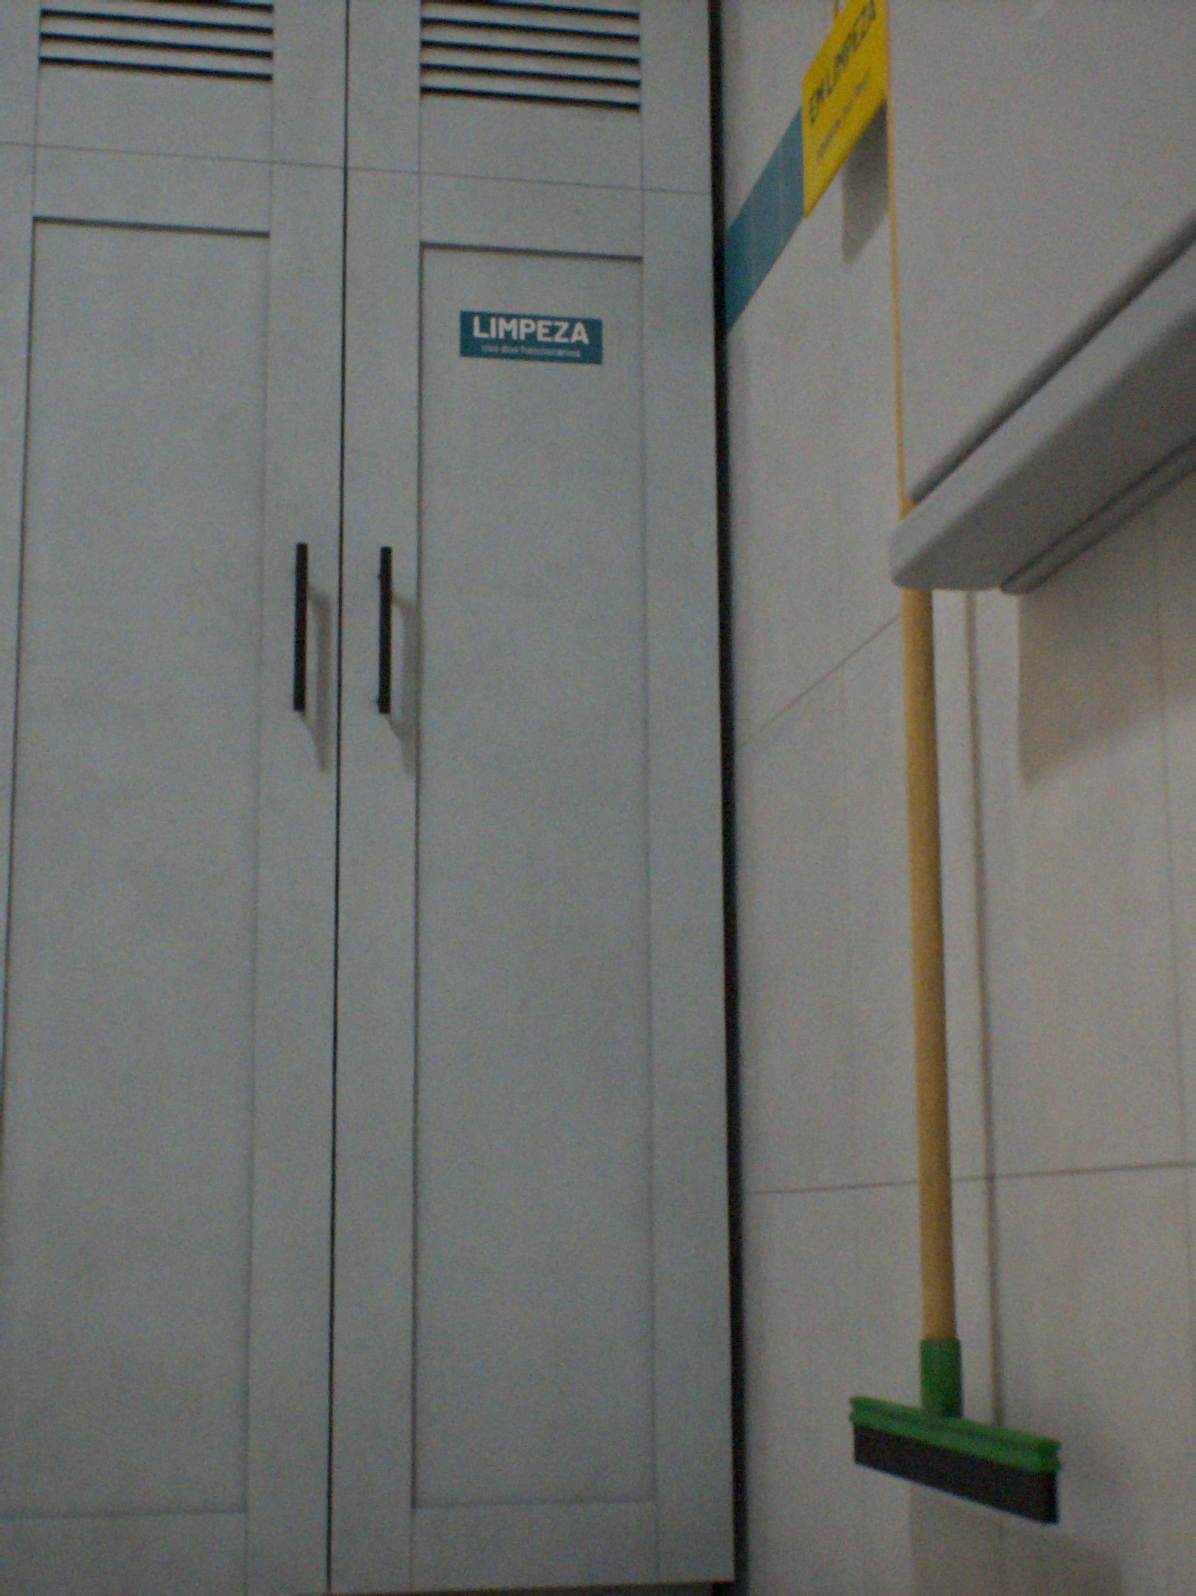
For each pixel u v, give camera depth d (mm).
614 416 2499
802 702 2213
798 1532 2156
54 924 2305
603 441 2492
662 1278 2345
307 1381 2266
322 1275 2286
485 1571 2266
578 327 2508
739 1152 2407
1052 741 1589
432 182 2498
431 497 2447
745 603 2439
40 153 2427
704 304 2530
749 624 2421
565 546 2464
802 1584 2138
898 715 1923
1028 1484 1458
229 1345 2267
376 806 2374
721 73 2607
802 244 2253
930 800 1698
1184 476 1393
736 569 2482
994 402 1428
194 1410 2251
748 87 2482
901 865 1906
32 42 2445
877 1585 1921
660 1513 2305
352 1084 2322
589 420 2493
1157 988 1413
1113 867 1483
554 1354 2321
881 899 1956
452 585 2435
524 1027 2371
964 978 1751
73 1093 2281
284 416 2425
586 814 2420
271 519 2405
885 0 1811
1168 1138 1392
